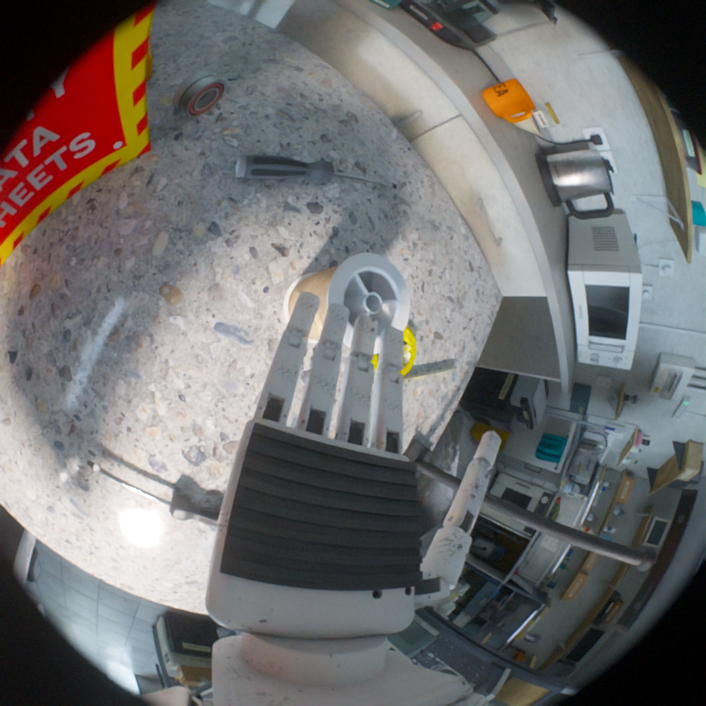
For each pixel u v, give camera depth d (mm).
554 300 491
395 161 299
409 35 158
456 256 390
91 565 108
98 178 110
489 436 161
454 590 876
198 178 176
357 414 123
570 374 704
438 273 367
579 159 319
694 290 265
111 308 153
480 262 435
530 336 978
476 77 263
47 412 109
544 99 312
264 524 65
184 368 200
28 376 92
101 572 115
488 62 297
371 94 322
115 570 132
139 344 173
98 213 124
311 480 83
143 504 175
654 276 450
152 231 164
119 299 156
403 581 67
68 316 124
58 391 120
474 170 382
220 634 883
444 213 365
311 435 99
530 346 953
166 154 148
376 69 258
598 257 444
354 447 104
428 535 1975
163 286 180
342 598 58
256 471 77
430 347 373
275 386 113
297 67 188
